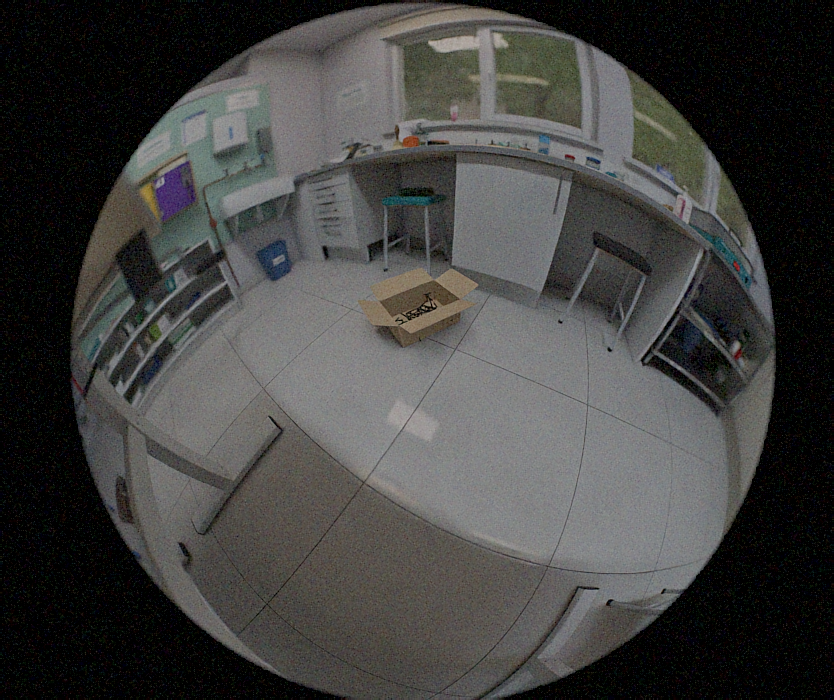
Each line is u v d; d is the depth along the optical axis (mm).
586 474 472
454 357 822
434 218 1413
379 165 1049
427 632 197
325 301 1131
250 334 965
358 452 572
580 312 1047
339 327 963
